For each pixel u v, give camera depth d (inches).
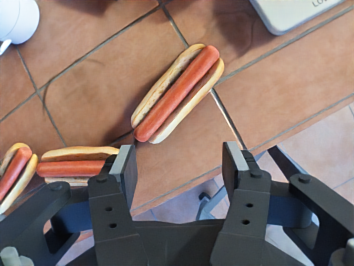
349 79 12.09
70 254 57.35
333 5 11.19
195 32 13.20
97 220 3.41
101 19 13.99
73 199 4.59
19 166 14.24
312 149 46.02
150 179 14.42
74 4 14.18
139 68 13.91
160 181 14.33
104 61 14.21
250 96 13.06
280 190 4.57
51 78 14.87
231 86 13.18
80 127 14.85
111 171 5.14
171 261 3.06
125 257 2.68
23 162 14.19
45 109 15.20
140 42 13.75
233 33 12.88
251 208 3.51
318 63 12.29
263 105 12.99
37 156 15.58
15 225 3.61
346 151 44.92
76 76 14.59
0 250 3.14
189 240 3.37
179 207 51.53
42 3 14.52
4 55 15.33
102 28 14.03
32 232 3.69
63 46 14.54
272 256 3.02
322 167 45.99
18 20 13.06
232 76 13.12
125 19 13.76
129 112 14.25
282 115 12.87
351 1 11.65
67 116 14.93
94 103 14.55
